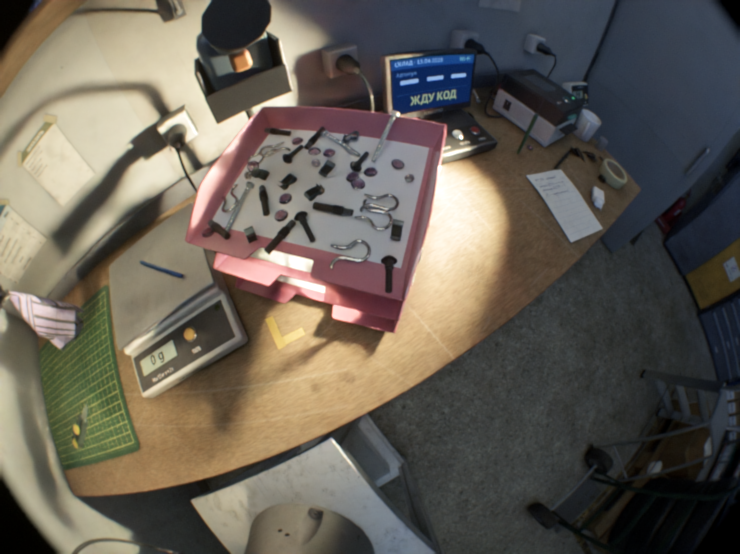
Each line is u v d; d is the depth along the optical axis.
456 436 1.109
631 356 1.199
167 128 0.397
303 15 0.386
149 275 0.416
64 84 0.159
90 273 0.502
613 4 0.494
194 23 0.277
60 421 0.287
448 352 0.439
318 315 0.468
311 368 0.429
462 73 0.536
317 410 0.399
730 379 0.692
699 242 1.111
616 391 1.117
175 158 0.502
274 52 0.192
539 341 1.294
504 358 1.267
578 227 0.543
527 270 0.501
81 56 0.150
